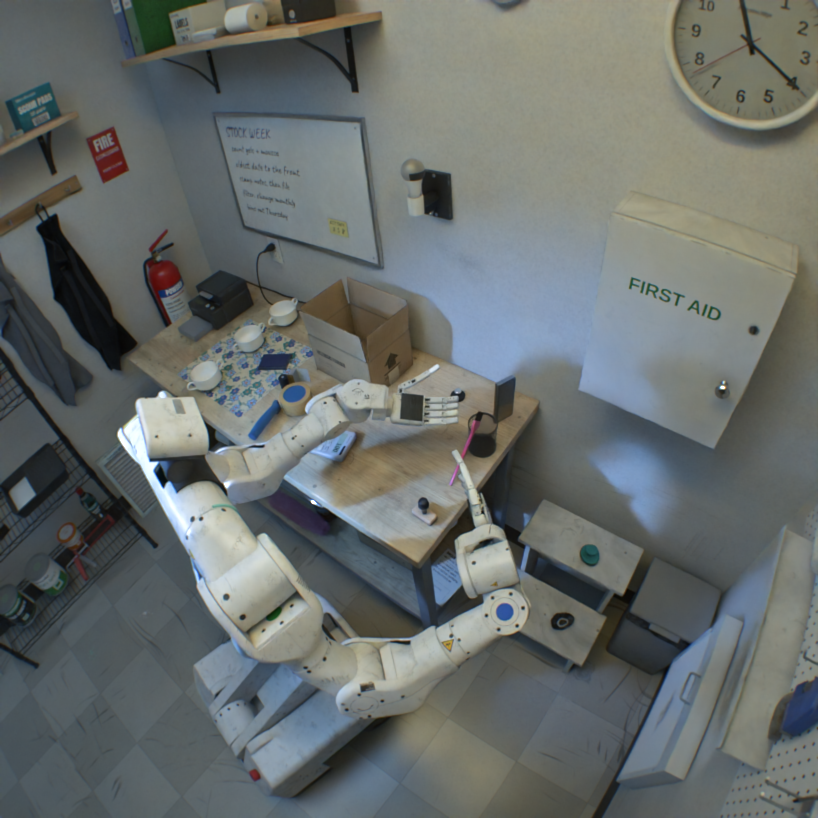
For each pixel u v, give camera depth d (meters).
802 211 0.735
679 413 1.037
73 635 1.927
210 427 2.589
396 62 1.047
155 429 0.679
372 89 1.138
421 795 1.493
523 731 1.625
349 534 1.988
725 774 0.740
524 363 1.463
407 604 1.769
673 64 0.685
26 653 1.847
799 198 0.724
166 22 1.134
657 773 0.968
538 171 1.039
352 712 0.751
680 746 0.957
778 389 0.986
